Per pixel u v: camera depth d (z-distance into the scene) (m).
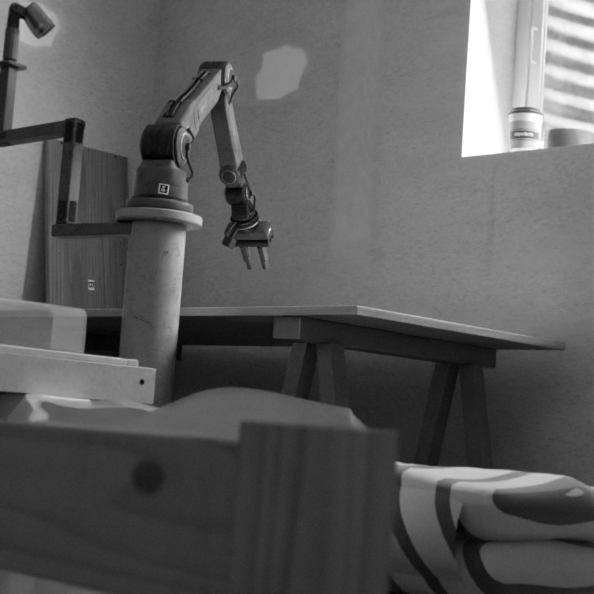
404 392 3.402
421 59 3.492
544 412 3.117
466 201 3.340
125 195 4.084
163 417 2.720
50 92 3.931
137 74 4.170
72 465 0.784
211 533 0.690
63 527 0.784
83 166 3.982
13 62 3.093
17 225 3.842
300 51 3.795
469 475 1.722
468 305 3.299
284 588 0.630
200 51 4.086
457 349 3.047
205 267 3.958
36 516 0.805
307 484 0.627
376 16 3.615
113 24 4.104
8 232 3.820
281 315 2.667
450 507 1.584
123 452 0.751
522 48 3.525
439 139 3.421
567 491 1.685
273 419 3.700
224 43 4.016
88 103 4.031
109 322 3.208
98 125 4.058
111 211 4.032
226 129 3.166
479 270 3.289
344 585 0.622
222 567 0.681
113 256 4.007
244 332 3.216
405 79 3.521
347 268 3.581
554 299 3.135
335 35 3.710
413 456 3.359
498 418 3.201
